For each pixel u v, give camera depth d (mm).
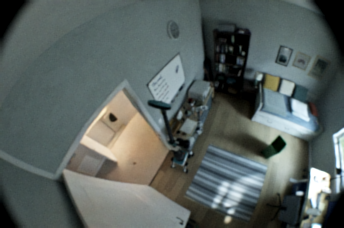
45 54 344
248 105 2690
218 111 2884
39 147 443
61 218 313
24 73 262
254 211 1327
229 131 2477
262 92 2136
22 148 317
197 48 2140
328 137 776
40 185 370
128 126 3516
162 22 1075
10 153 225
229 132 2463
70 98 608
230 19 1560
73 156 2065
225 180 1902
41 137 454
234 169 1963
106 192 892
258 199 1432
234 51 2098
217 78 2913
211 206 1690
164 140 2095
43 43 243
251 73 2331
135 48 948
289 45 1134
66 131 634
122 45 819
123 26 733
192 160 2368
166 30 1191
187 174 2220
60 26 249
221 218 1488
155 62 1261
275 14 883
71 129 670
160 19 1028
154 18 955
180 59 1689
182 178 2198
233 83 2691
